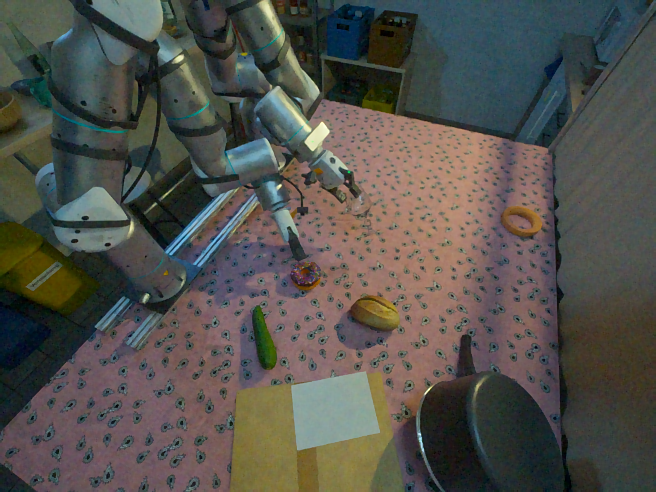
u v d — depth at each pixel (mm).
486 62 2529
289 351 820
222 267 988
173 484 646
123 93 471
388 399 747
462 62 2601
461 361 803
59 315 1807
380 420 716
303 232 1079
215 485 645
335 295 924
